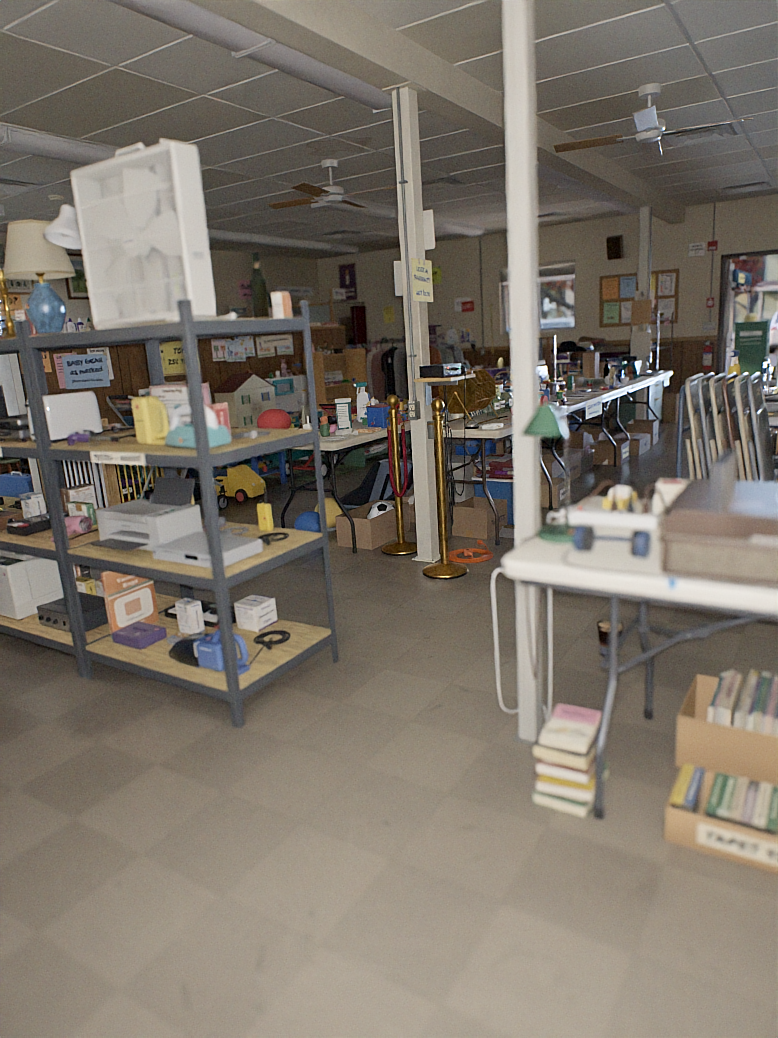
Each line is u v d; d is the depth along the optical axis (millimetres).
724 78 4370
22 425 2964
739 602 1518
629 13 3382
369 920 1635
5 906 1743
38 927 1672
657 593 1609
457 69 3934
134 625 3007
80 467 5521
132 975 1526
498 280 10923
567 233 10204
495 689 2659
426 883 1735
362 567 4189
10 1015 1447
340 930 1612
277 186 6599
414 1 3112
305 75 3657
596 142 4635
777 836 1754
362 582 3930
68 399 2884
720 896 1634
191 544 2617
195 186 2220
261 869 1818
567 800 1955
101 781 2240
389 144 5414
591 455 6838
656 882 1689
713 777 1926
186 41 3363
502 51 3740
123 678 2949
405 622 3340
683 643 2932
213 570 2368
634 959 1487
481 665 2859
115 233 2356
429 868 1784
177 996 1470
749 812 1744
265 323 2451
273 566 2588
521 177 1885
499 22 3381
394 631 3246
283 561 2633
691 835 1783
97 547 2860
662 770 2112
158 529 2682
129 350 6401
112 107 4192
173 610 3182
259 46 3250
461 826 1930
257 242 9448
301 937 1599
